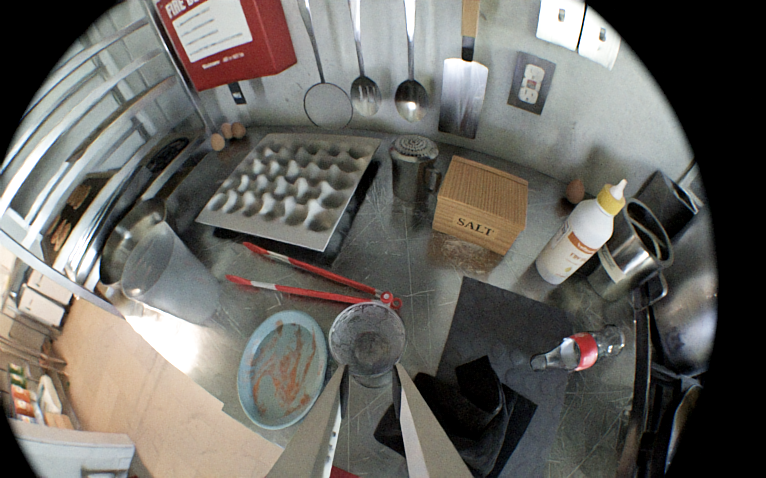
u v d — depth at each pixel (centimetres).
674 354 18.7
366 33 33.9
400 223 41.0
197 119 71.2
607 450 19.2
